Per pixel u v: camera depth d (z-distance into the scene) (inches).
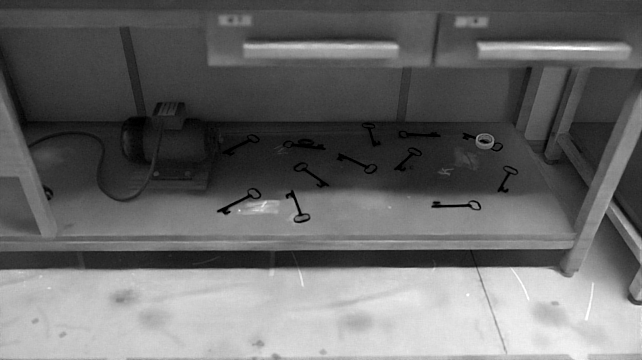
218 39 42.01
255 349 51.67
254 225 56.29
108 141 68.34
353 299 56.68
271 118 74.31
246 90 71.63
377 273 59.63
